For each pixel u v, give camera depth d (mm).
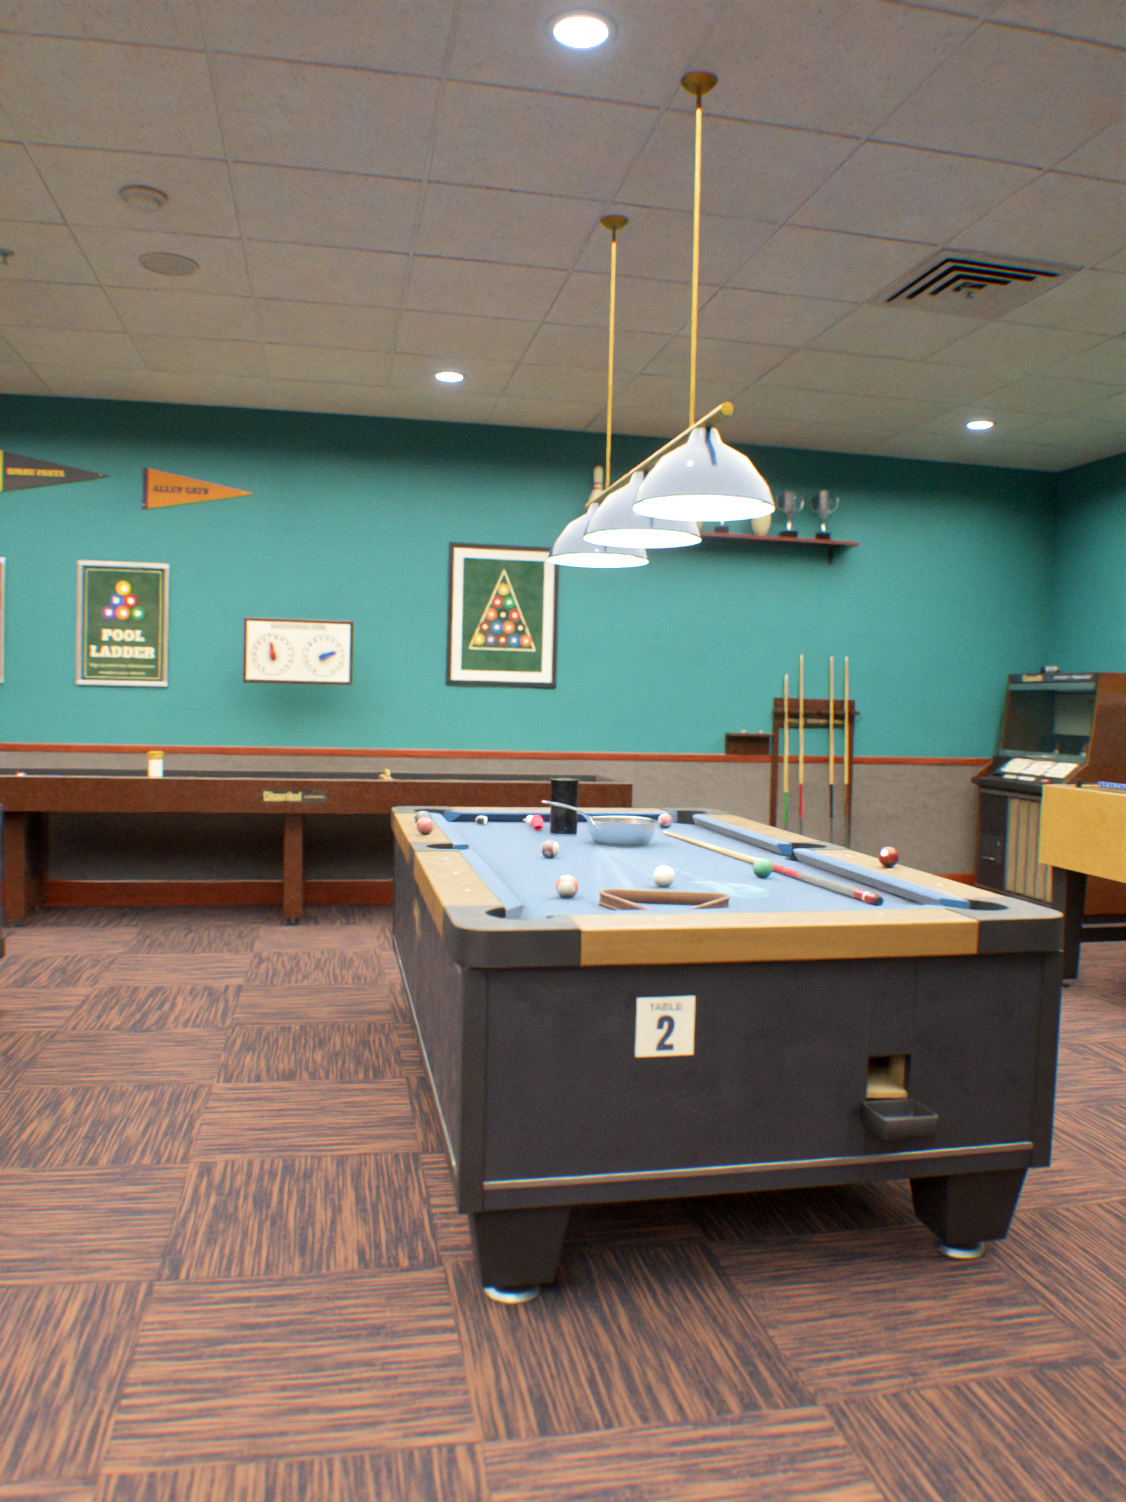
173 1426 1800
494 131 3136
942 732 7308
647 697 6884
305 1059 3724
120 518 6207
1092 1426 1844
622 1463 1750
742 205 3573
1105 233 3651
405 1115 3249
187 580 6298
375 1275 2327
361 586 6499
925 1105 2321
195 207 3668
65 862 6234
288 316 4757
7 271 4242
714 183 3423
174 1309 2161
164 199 3573
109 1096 3310
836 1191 2795
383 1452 1760
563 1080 2156
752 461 6950
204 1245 2426
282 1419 1834
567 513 6727
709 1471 1733
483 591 6639
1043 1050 2369
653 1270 2381
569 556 3993
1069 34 2549
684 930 2171
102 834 6269
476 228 3813
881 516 7146
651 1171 2203
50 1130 3030
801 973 2248
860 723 7184
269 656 6077
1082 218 3547
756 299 4422
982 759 7371
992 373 5277
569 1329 2142
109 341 5123
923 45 2632
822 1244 2511
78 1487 1639
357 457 6458
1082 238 3702
